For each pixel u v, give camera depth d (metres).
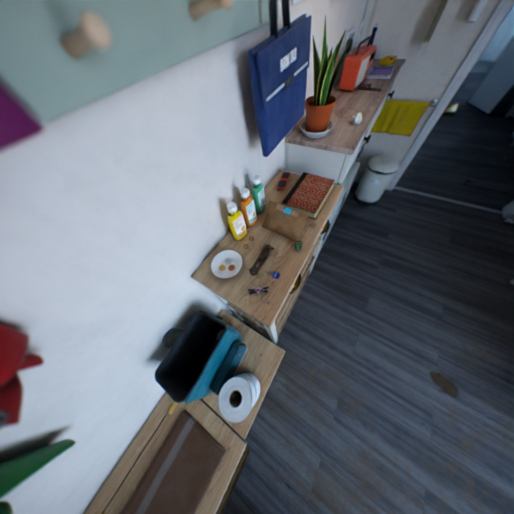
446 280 1.317
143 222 0.384
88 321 0.367
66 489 0.499
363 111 0.827
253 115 0.550
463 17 0.979
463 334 1.129
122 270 0.386
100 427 0.517
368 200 1.755
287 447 0.950
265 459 0.935
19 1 0.172
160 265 0.470
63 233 0.280
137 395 0.608
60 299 0.311
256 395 0.614
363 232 1.624
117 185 0.316
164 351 0.642
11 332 0.254
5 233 0.231
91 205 0.296
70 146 0.250
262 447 0.960
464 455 0.868
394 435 0.930
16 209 0.231
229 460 0.632
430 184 1.848
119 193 0.324
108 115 0.270
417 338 1.145
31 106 0.201
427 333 1.154
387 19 1.109
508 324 1.131
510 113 2.299
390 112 1.372
